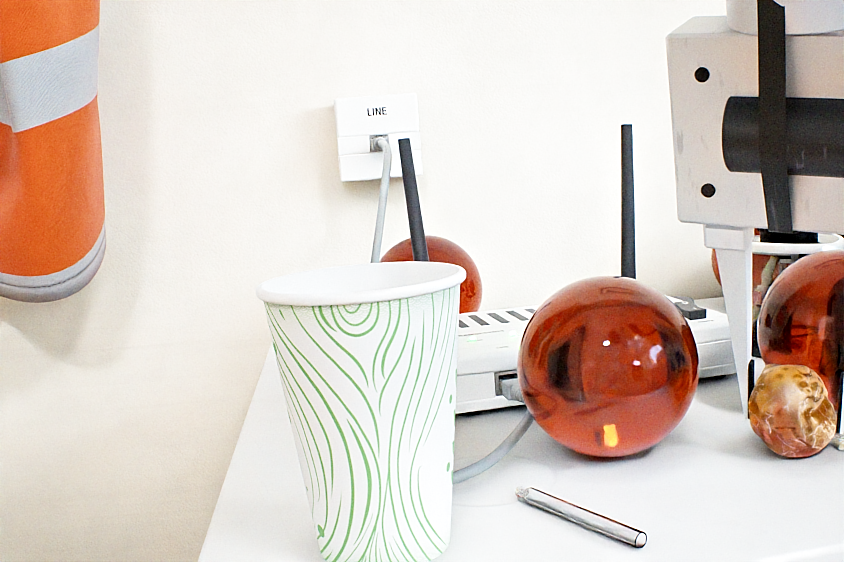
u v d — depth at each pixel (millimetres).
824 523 331
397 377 307
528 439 465
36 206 626
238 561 343
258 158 777
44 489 803
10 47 578
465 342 536
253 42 761
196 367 801
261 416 543
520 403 512
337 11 764
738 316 397
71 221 654
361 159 753
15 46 579
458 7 775
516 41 785
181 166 771
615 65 798
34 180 617
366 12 767
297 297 300
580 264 824
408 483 319
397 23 772
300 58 768
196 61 758
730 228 376
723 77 335
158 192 773
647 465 413
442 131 791
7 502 801
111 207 770
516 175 804
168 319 791
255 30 760
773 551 313
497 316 607
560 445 451
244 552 351
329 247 797
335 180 788
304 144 780
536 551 334
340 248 798
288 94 771
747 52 326
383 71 777
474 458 443
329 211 792
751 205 354
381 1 767
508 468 425
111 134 760
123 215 772
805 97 321
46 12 589
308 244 794
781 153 322
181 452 812
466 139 794
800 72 318
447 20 776
